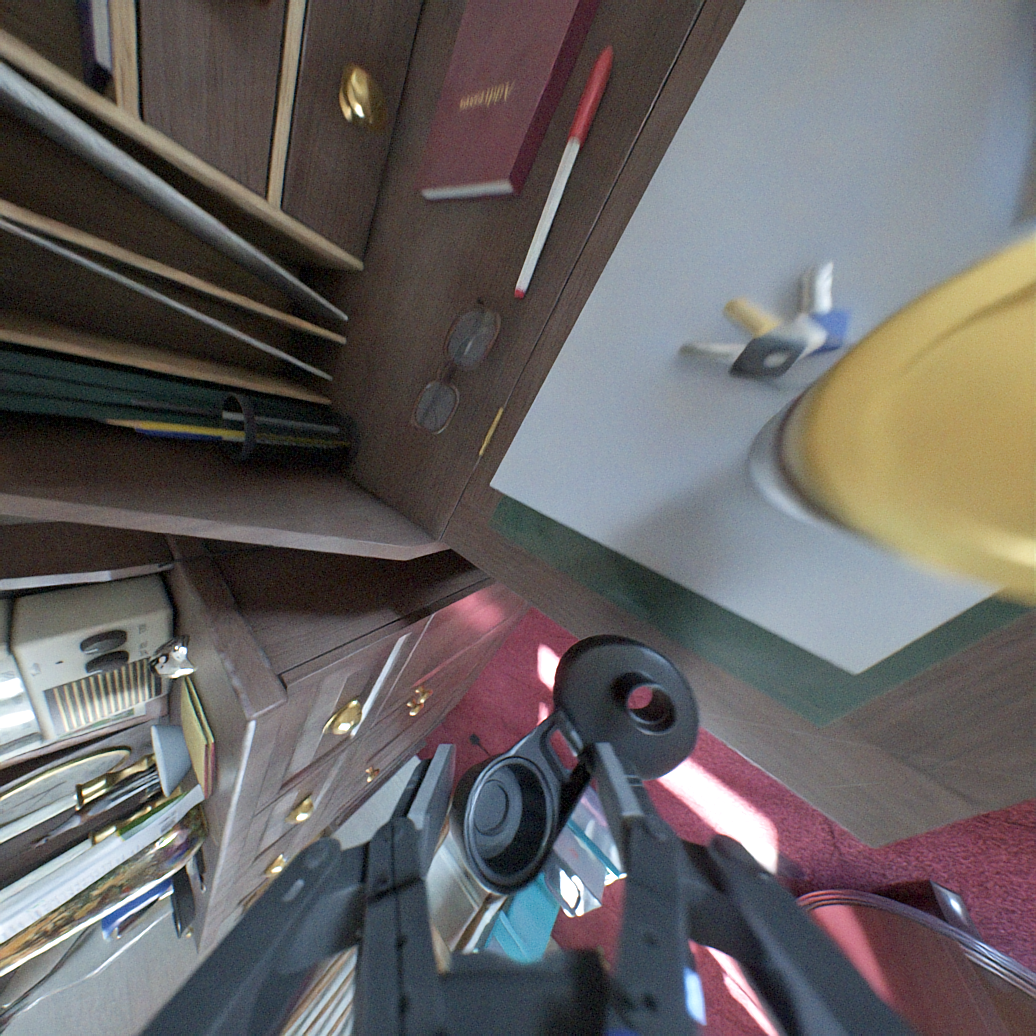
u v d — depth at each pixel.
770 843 0.760
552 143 0.179
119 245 0.276
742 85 0.129
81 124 0.170
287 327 0.398
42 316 0.271
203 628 0.304
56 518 0.174
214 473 0.255
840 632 0.127
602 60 0.150
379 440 0.307
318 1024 0.903
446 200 0.227
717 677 0.155
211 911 0.505
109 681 0.376
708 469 0.148
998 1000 0.482
